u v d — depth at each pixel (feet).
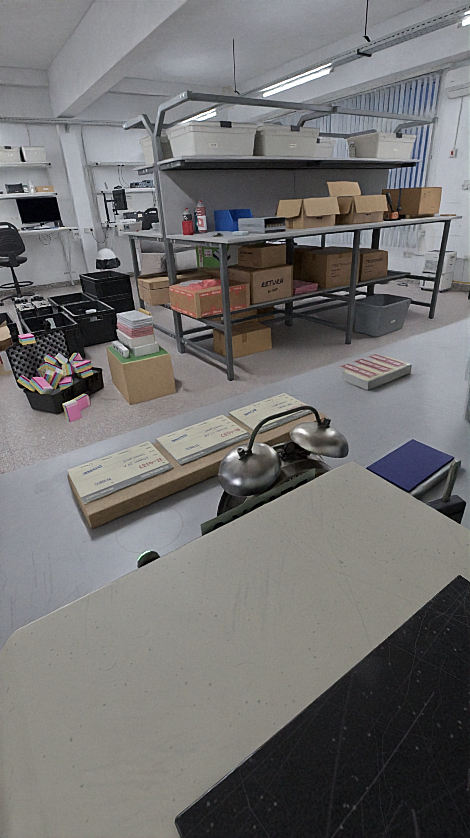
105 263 21.560
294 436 1.048
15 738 0.370
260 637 0.434
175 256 16.149
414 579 0.489
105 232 23.638
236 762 0.335
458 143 15.704
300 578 0.499
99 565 1.217
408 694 0.371
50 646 0.435
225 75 21.633
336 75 18.021
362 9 14.571
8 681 0.415
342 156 19.955
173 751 0.344
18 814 0.327
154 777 0.329
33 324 12.442
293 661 0.409
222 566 0.522
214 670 0.405
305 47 18.130
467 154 15.564
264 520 0.593
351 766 0.325
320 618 0.450
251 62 19.788
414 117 11.325
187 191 10.045
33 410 8.928
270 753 0.336
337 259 11.984
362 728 0.349
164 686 0.393
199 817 0.301
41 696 0.389
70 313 12.592
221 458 1.579
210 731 0.357
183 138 8.779
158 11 10.188
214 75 21.528
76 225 22.643
